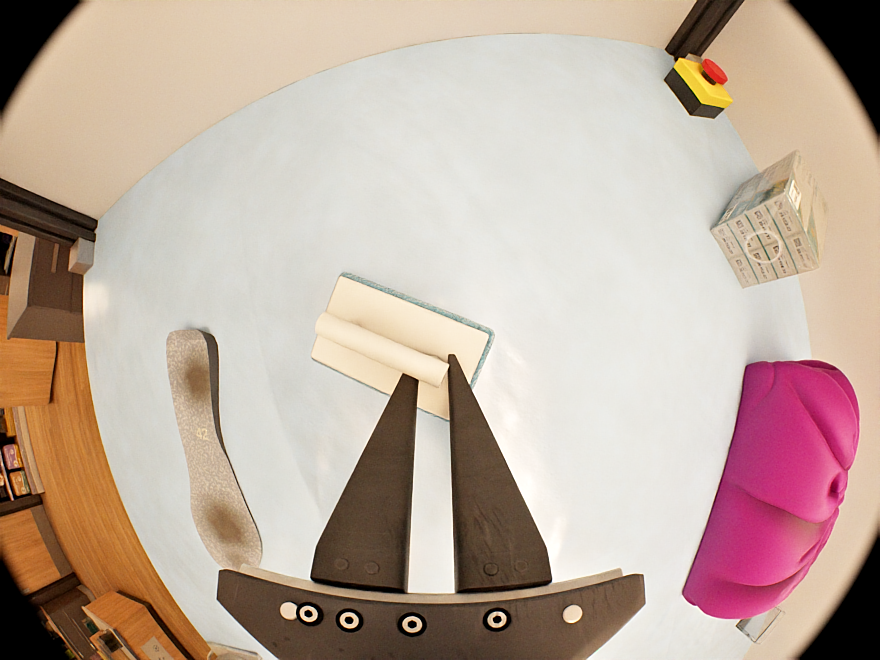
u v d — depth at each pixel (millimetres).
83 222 236
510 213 249
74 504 1088
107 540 1066
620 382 238
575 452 236
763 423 182
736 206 214
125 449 246
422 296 246
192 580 234
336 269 250
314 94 263
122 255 261
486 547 87
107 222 267
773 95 143
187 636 1009
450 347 189
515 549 85
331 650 50
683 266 242
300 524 238
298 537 237
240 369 247
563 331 242
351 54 255
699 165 248
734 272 240
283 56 221
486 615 61
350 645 53
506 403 240
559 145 252
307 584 77
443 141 254
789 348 231
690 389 235
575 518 232
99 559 1054
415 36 251
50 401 1144
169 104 196
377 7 196
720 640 195
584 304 243
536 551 84
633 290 242
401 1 195
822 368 151
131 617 758
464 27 248
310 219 253
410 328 192
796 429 137
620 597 60
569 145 252
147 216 262
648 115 253
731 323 237
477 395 241
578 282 244
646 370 238
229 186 259
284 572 234
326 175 255
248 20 153
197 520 235
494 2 210
